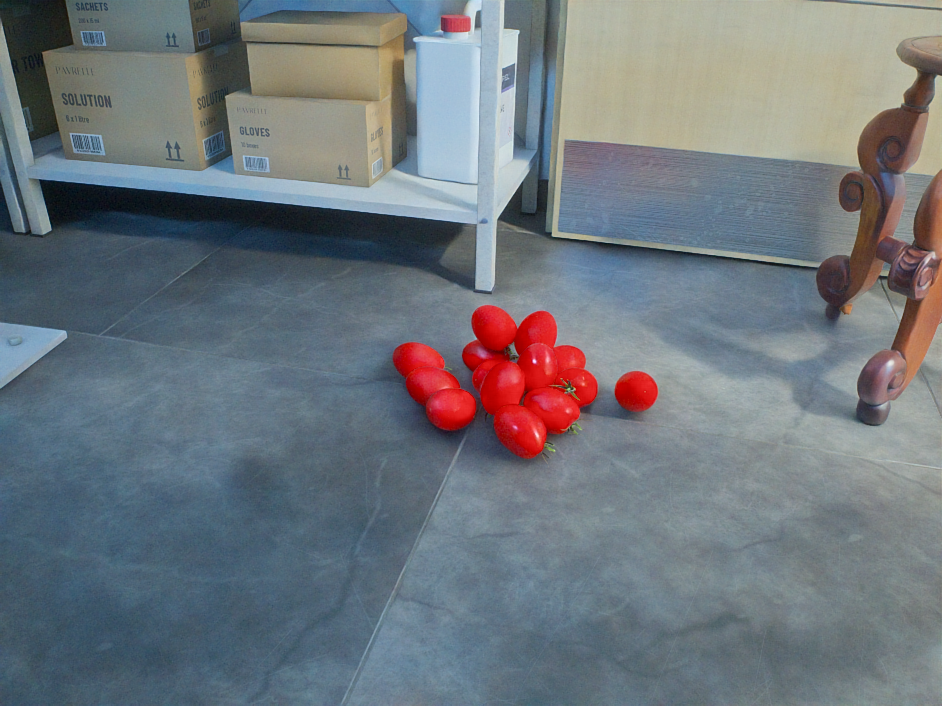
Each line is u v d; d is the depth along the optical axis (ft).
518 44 4.959
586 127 4.579
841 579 2.501
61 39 5.325
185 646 2.236
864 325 4.051
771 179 4.446
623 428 3.218
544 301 4.223
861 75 4.063
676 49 4.243
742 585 2.478
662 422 3.259
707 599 2.426
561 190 4.803
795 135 4.299
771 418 3.296
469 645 2.264
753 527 2.713
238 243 4.862
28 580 2.433
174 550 2.569
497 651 2.247
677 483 2.917
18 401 3.307
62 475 2.888
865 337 3.937
